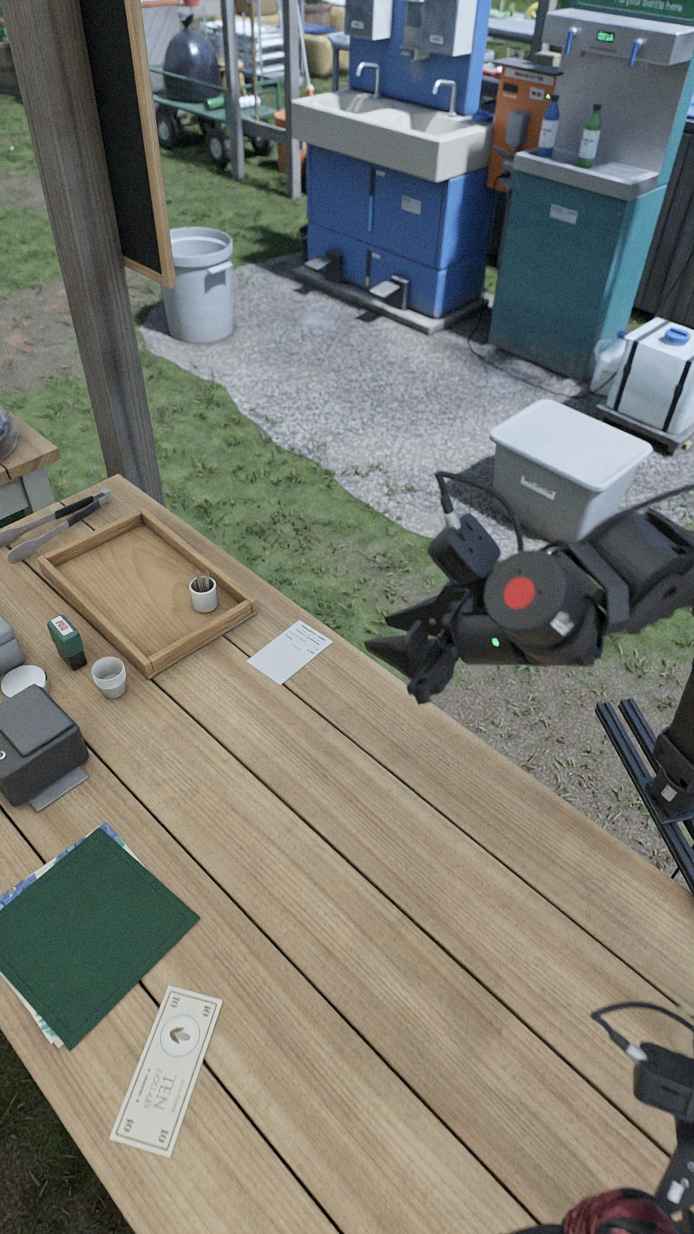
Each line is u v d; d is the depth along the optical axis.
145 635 1.272
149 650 1.249
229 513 2.912
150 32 5.977
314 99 3.840
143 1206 0.750
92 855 1.004
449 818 1.058
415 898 0.975
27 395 3.485
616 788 2.101
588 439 2.726
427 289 3.929
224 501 2.963
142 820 1.044
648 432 3.238
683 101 2.998
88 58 1.263
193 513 2.907
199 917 0.950
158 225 1.360
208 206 5.294
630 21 2.883
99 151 1.353
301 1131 0.797
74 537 1.456
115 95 1.266
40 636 1.279
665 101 3.011
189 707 1.180
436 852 1.020
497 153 3.608
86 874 0.985
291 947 0.930
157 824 1.041
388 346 3.885
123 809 1.056
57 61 1.232
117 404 1.654
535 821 1.056
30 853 1.006
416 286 3.969
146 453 1.781
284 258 4.663
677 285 3.953
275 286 4.371
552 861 1.015
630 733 2.231
